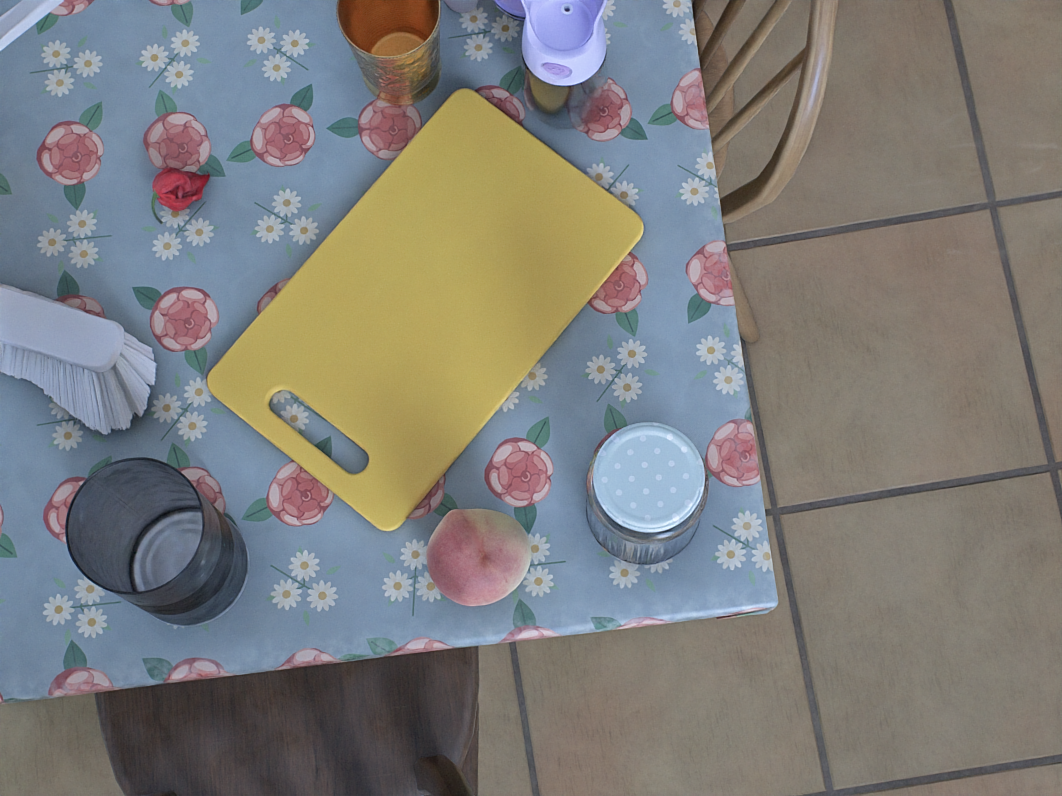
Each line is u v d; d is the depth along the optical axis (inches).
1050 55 98.88
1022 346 95.45
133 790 73.57
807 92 66.70
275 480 63.81
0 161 66.53
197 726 74.36
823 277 96.35
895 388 94.99
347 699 74.54
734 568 62.91
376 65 63.11
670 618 62.66
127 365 62.89
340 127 66.65
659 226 65.66
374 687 74.63
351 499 63.21
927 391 94.93
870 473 94.02
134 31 67.58
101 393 62.77
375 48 66.84
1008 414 94.60
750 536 63.14
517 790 90.74
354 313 64.68
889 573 92.88
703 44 81.28
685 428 64.01
